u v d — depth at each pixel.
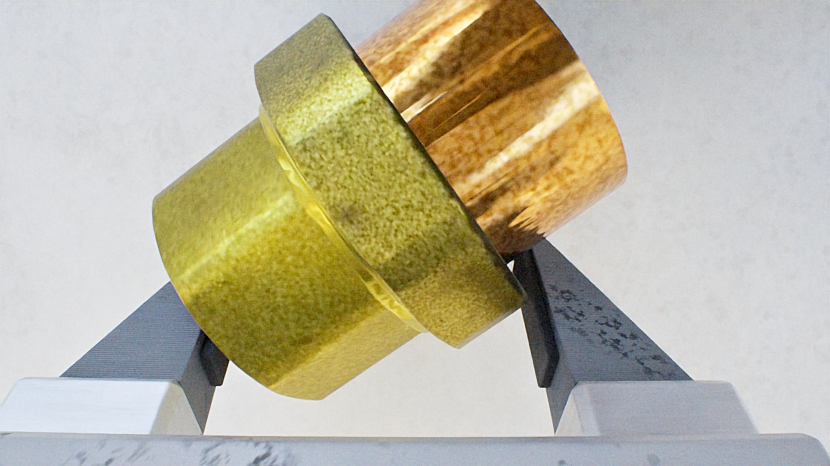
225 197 0.080
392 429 0.131
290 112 0.071
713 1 0.118
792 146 0.118
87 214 0.134
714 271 0.122
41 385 0.072
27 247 0.136
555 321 0.087
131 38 0.130
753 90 0.118
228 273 0.076
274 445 0.050
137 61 0.130
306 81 0.073
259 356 0.080
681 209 0.121
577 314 0.088
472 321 0.082
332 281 0.077
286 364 0.081
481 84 0.073
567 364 0.080
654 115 0.121
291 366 0.081
